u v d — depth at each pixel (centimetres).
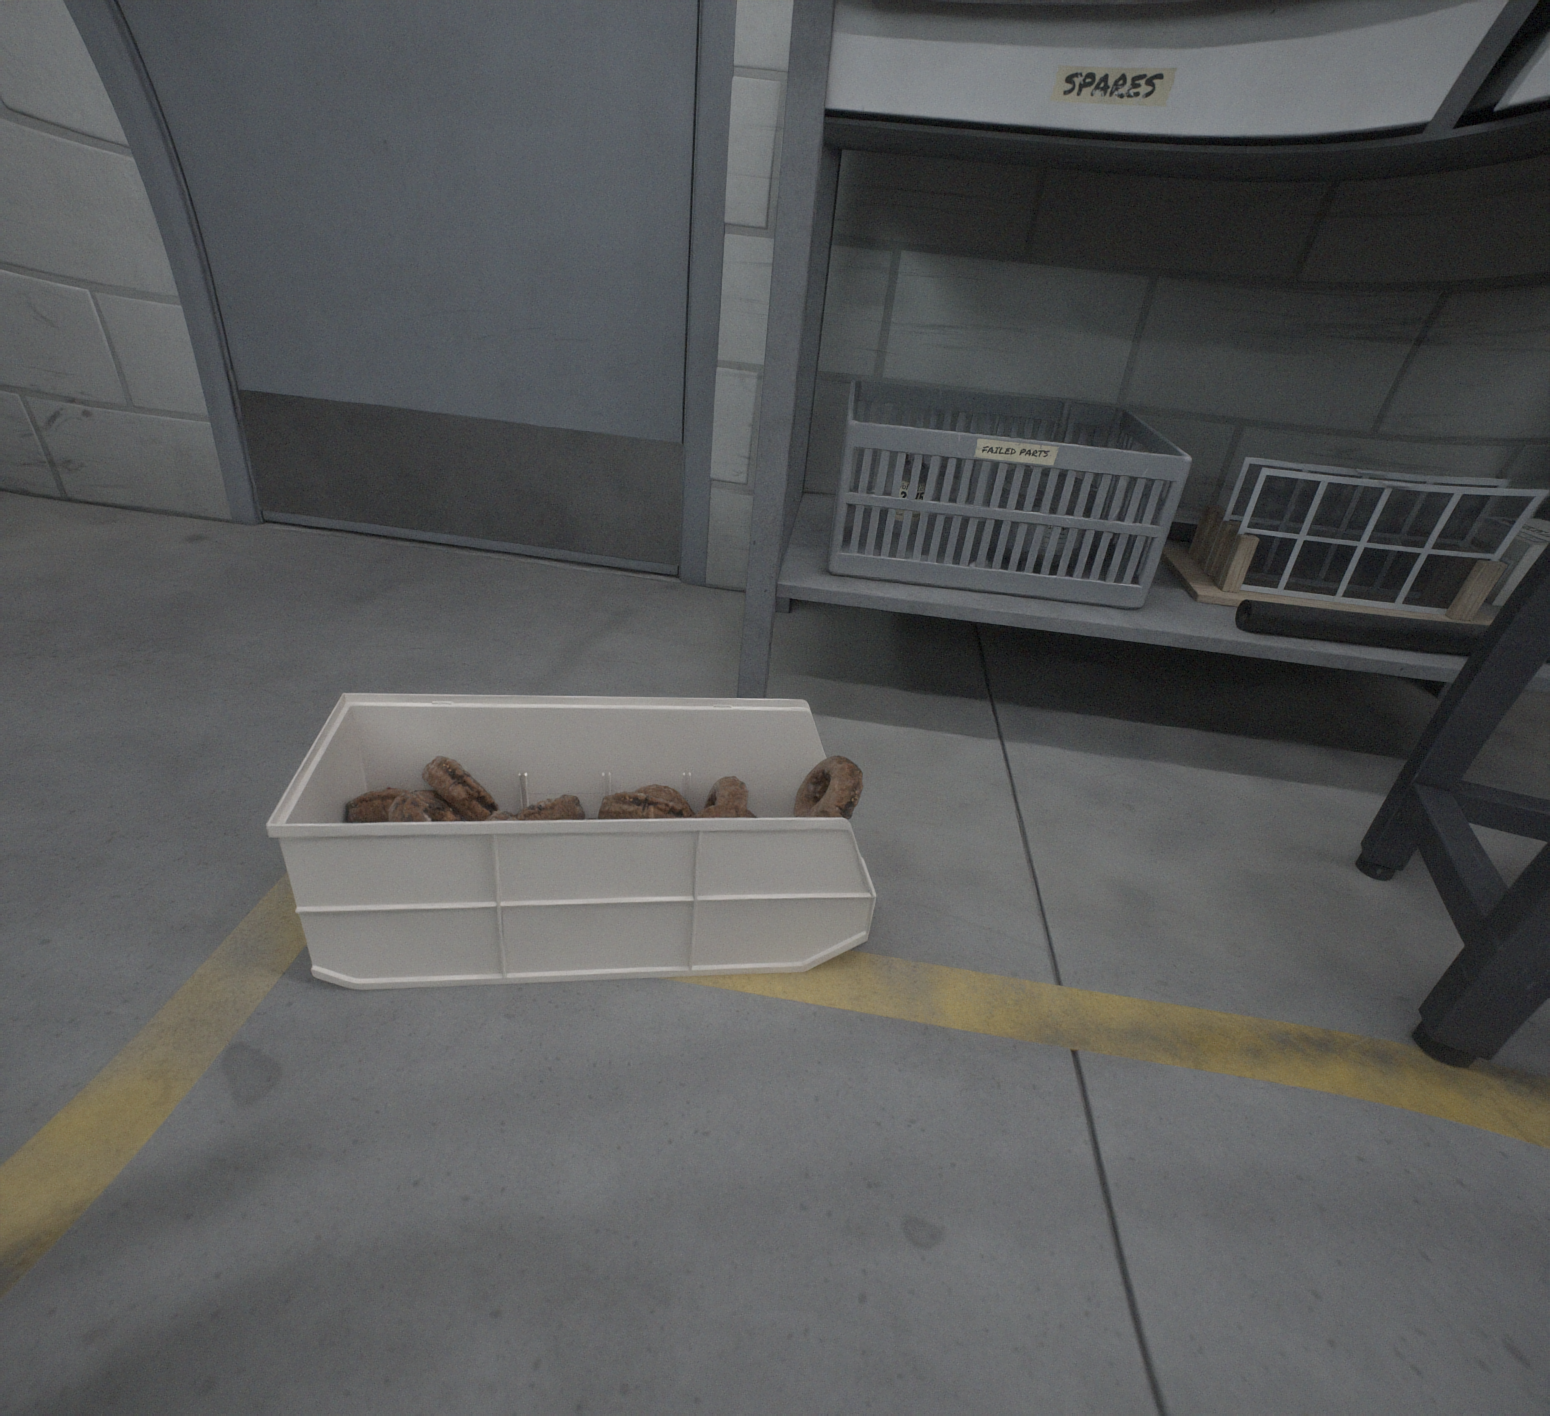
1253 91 82.1
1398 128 88.7
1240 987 86.9
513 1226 61.3
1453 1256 66.8
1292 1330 60.6
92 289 155.5
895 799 109.9
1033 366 140.2
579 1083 71.5
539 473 161.7
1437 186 123.6
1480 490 110.3
